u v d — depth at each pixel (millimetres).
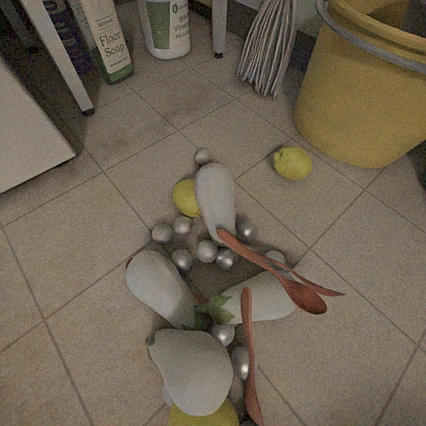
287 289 305
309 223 451
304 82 523
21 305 358
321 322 361
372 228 450
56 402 300
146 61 733
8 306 356
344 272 403
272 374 324
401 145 450
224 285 384
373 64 360
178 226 394
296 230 442
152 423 293
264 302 303
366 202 482
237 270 398
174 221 405
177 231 396
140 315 356
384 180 515
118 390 309
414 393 319
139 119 590
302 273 400
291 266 405
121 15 897
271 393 313
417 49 309
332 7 389
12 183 426
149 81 677
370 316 368
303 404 308
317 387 318
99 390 308
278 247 423
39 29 411
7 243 408
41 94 627
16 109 350
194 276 390
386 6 459
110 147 536
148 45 725
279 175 511
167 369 225
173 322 311
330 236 438
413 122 396
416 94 355
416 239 442
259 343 343
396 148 459
